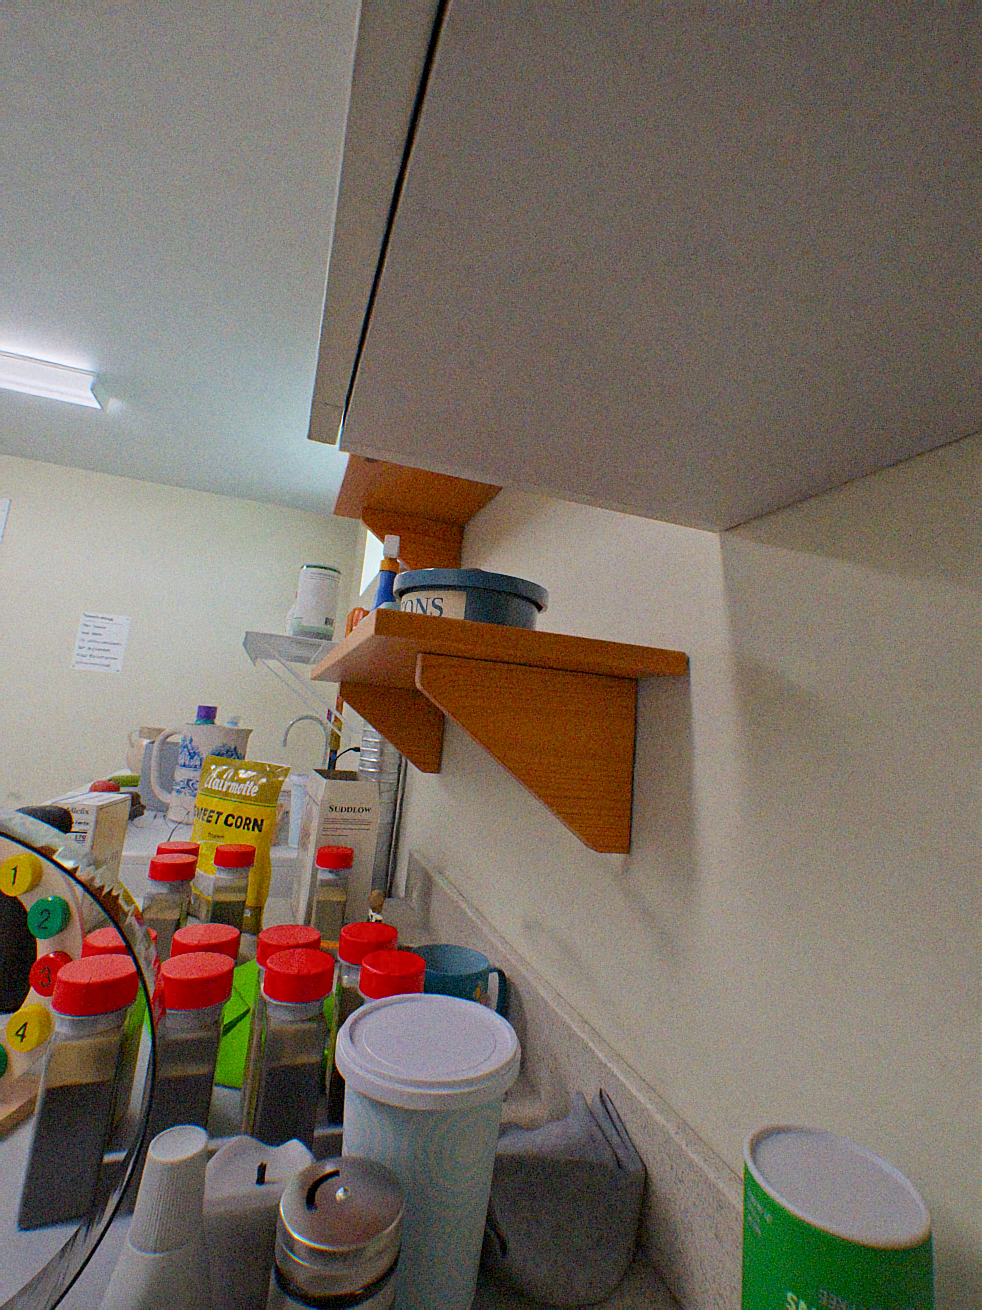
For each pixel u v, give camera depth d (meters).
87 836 0.862
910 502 0.338
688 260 0.214
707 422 0.320
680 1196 0.400
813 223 0.194
